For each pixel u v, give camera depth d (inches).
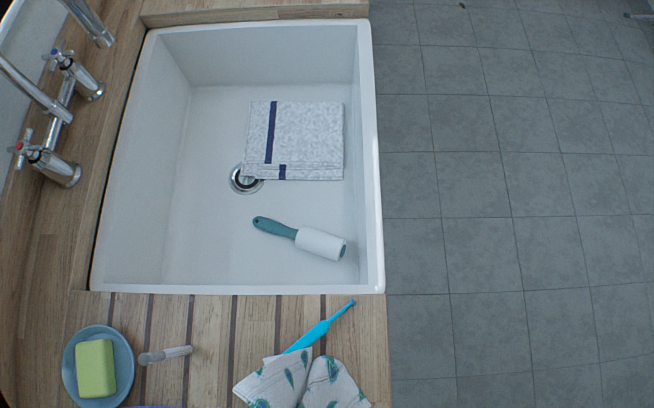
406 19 71.57
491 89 65.66
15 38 17.73
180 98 31.96
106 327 17.37
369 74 25.40
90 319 18.21
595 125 63.23
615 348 49.90
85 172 21.18
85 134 22.12
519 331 51.27
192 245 29.11
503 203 58.06
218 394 17.07
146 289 20.40
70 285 18.89
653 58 69.92
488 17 72.09
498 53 68.68
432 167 60.26
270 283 28.07
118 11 25.96
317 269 28.42
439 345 50.82
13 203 18.25
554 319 51.72
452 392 48.63
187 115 33.26
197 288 20.44
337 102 32.88
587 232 56.25
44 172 18.62
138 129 24.90
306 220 29.79
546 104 64.68
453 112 63.90
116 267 22.03
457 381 49.13
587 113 64.12
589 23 72.52
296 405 14.10
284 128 32.01
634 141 62.21
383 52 68.52
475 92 65.40
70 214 20.25
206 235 29.39
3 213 17.45
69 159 21.51
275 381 13.30
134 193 24.44
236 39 28.28
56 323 18.08
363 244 23.57
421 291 53.44
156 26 26.98
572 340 50.59
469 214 57.46
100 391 15.82
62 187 20.59
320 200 30.38
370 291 20.36
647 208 57.62
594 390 47.93
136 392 17.01
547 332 51.11
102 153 22.23
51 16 20.94
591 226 56.59
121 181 22.82
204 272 28.37
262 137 31.71
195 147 32.15
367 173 22.82
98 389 15.85
